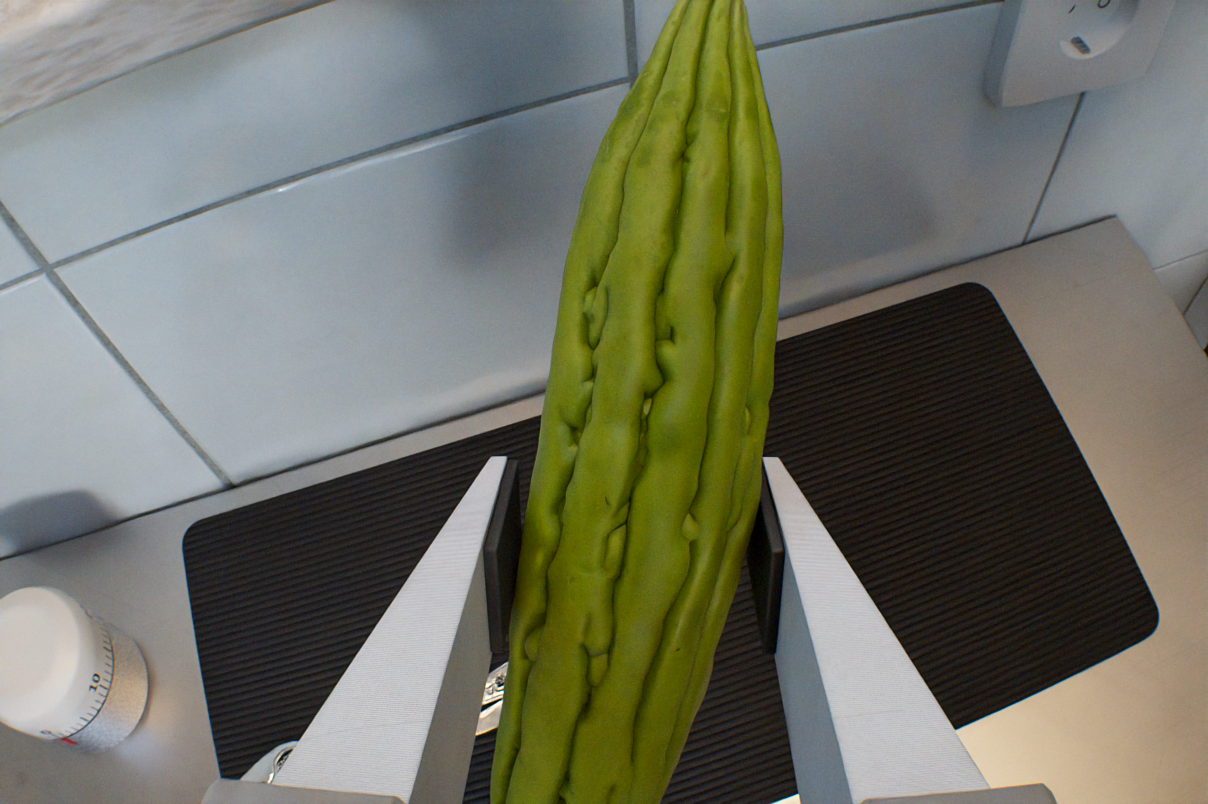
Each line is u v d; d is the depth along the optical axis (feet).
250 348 1.217
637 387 0.472
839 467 1.393
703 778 1.199
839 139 1.223
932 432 1.407
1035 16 1.064
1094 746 1.171
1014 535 1.319
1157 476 1.350
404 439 1.479
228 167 0.963
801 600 0.433
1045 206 1.510
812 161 1.246
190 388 1.243
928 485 1.368
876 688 0.368
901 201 1.379
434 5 0.881
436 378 1.403
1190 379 1.423
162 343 1.152
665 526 0.486
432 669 0.387
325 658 1.310
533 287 1.296
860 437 1.413
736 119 0.470
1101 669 1.222
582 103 1.048
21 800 1.227
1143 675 1.209
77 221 0.945
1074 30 1.152
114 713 1.216
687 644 0.521
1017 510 1.337
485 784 1.214
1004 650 1.242
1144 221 1.660
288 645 1.322
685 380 0.469
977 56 1.156
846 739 0.340
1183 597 1.255
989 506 1.344
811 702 0.397
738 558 0.525
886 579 1.307
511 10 0.914
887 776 0.319
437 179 1.078
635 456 0.482
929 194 1.385
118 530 1.437
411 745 0.341
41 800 1.227
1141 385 1.426
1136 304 1.498
